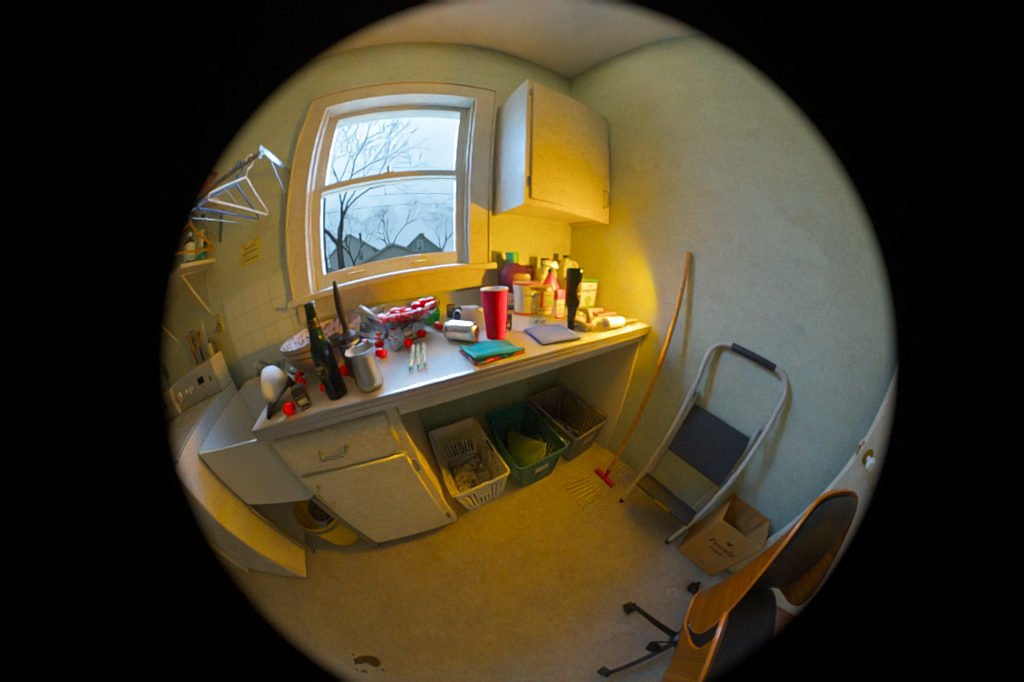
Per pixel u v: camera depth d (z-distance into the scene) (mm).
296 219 366
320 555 392
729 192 366
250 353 394
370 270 736
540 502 1008
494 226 932
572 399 1488
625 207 805
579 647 267
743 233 397
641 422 1060
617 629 320
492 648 270
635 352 995
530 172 615
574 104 481
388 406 405
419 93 330
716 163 339
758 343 465
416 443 615
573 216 920
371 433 421
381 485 488
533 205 698
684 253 652
